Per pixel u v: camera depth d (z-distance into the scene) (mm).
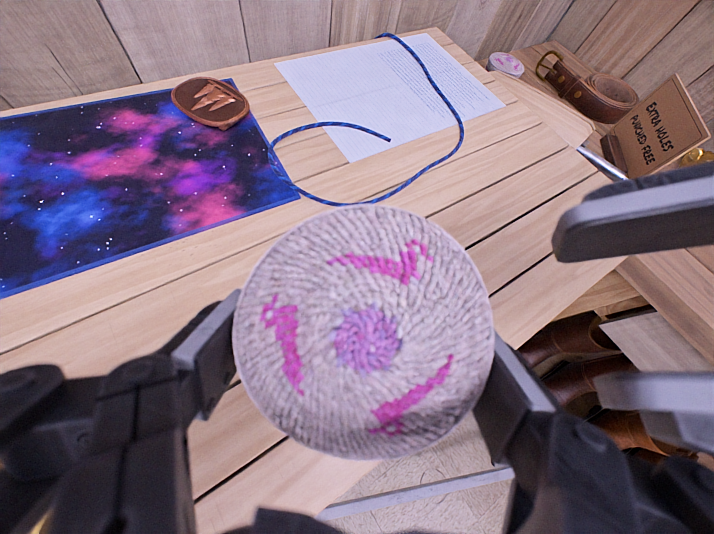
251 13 353
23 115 285
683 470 51
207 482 186
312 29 408
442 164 348
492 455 71
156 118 308
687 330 426
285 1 362
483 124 393
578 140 434
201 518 178
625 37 630
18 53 278
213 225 263
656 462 846
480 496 974
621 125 539
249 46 383
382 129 358
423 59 441
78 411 50
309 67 390
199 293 238
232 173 292
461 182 338
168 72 356
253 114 337
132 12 296
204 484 185
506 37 653
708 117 581
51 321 213
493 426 72
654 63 610
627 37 627
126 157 281
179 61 353
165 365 57
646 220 62
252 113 337
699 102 583
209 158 296
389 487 947
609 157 521
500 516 957
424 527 915
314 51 409
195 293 237
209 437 197
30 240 233
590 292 551
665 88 473
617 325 519
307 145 328
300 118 345
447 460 1006
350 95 377
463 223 312
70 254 233
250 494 187
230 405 207
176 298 233
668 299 429
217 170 291
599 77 586
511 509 58
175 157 290
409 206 311
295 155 319
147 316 224
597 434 54
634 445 835
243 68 370
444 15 511
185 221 261
